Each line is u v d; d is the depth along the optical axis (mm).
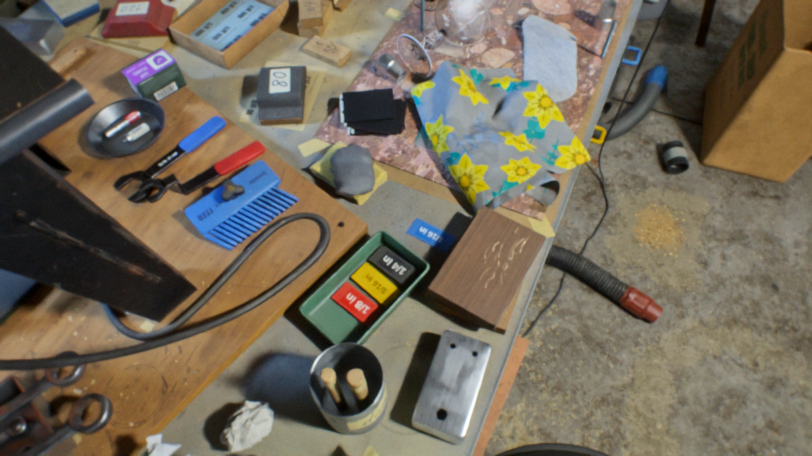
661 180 1885
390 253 696
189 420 599
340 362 593
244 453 580
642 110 1985
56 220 459
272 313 645
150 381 604
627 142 1979
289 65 900
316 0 921
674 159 1857
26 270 462
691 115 2045
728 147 1819
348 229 707
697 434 1440
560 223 1798
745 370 1529
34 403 551
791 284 1668
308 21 902
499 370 624
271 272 675
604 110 1428
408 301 672
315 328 655
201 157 774
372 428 586
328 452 580
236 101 859
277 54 916
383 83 870
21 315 648
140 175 752
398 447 581
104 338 632
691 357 1551
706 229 1777
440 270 652
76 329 638
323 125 824
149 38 926
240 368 630
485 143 761
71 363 466
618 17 948
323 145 807
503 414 1475
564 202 747
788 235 1760
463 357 602
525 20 935
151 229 711
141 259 561
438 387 585
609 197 1850
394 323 656
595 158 1941
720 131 1797
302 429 593
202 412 604
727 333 1587
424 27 942
